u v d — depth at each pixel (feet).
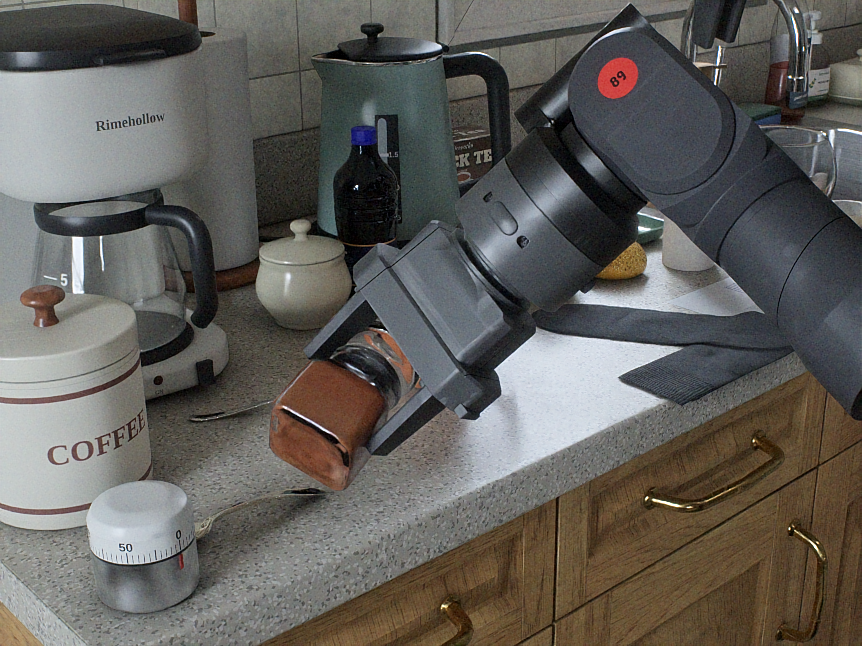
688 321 3.688
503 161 2.339
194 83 3.066
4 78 2.835
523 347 3.557
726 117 2.032
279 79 4.602
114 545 2.294
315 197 4.813
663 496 3.437
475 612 3.111
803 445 3.999
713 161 2.026
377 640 2.858
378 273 2.443
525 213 2.254
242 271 4.071
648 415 3.155
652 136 2.091
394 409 3.186
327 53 4.201
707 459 3.630
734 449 3.714
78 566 2.513
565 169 2.229
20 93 2.837
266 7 4.479
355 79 4.032
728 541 3.837
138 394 2.704
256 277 3.726
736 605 4.006
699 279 4.075
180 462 2.930
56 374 2.512
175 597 2.365
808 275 1.970
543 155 2.255
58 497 2.610
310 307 3.630
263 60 4.532
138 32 2.937
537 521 3.140
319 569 2.510
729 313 3.782
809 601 4.352
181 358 3.258
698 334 3.581
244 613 2.403
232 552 2.557
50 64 2.808
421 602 2.944
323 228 4.278
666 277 4.097
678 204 2.063
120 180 2.975
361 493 2.781
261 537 2.611
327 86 4.125
